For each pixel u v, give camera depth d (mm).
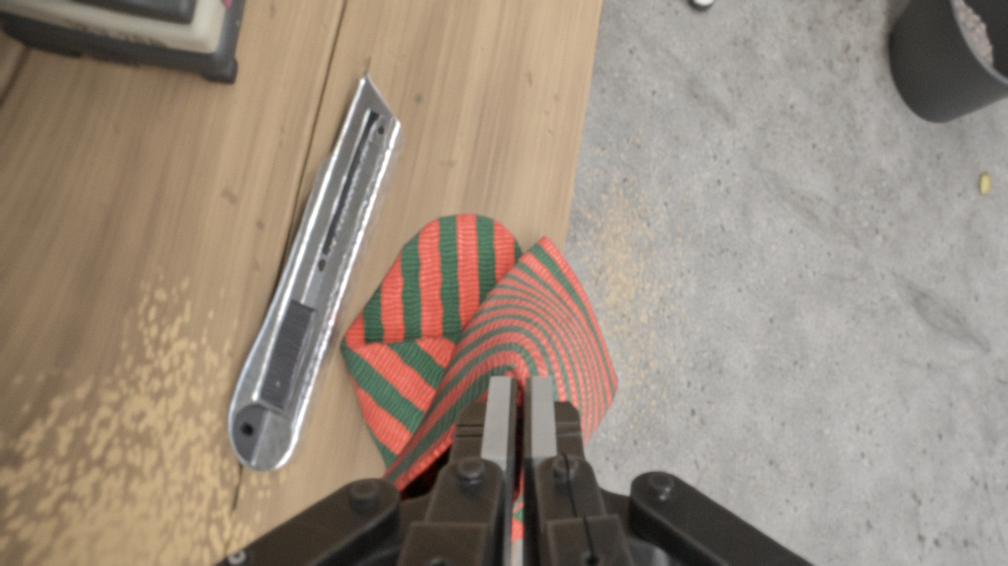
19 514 306
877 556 1317
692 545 110
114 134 339
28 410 312
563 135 397
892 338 1404
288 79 366
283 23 370
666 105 1375
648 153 1349
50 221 326
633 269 1301
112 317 325
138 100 345
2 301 318
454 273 366
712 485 1266
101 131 338
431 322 359
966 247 1483
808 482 1310
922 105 1464
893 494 1347
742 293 1345
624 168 1332
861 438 1351
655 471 128
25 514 306
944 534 1358
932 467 1376
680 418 1274
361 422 346
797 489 1303
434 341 354
